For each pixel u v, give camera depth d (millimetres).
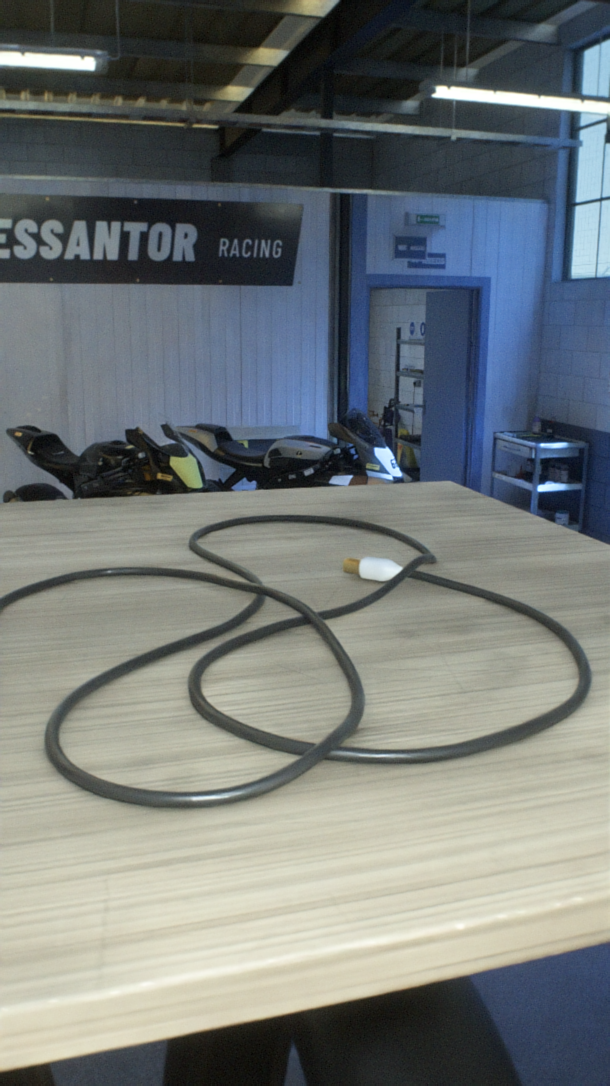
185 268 6672
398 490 813
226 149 10013
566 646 426
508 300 7495
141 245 6550
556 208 7305
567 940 241
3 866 251
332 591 511
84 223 6399
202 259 6696
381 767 310
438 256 7224
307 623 450
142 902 236
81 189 6348
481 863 255
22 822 274
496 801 288
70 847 261
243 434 7080
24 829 270
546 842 265
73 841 264
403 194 7021
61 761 302
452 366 7916
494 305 7471
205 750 322
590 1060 2222
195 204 6585
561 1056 2236
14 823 273
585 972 2537
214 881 246
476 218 7244
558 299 7359
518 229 7371
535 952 239
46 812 280
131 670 391
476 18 6847
